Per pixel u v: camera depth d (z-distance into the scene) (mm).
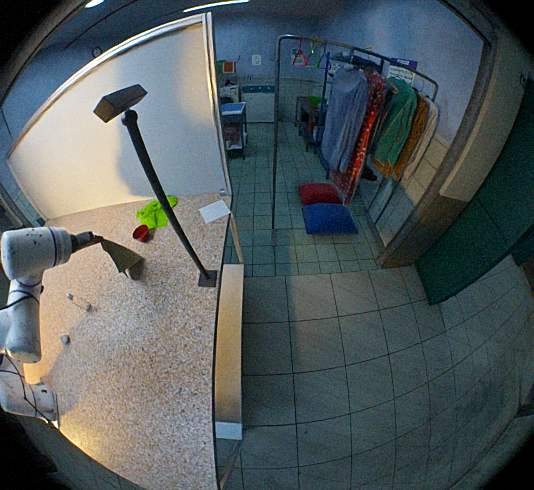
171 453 240
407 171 1062
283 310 1383
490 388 576
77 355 355
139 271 601
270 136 3323
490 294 1294
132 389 348
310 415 901
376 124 877
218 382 872
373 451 634
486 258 726
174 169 730
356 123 792
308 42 2467
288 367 1124
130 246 669
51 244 204
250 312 1369
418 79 772
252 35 2313
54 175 547
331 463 626
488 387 600
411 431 665
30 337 102
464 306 1275
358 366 1100
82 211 831
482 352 897
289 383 1053
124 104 135
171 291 564
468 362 896
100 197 780
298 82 3383
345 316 1345
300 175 2457
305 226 1749
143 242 683
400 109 768
